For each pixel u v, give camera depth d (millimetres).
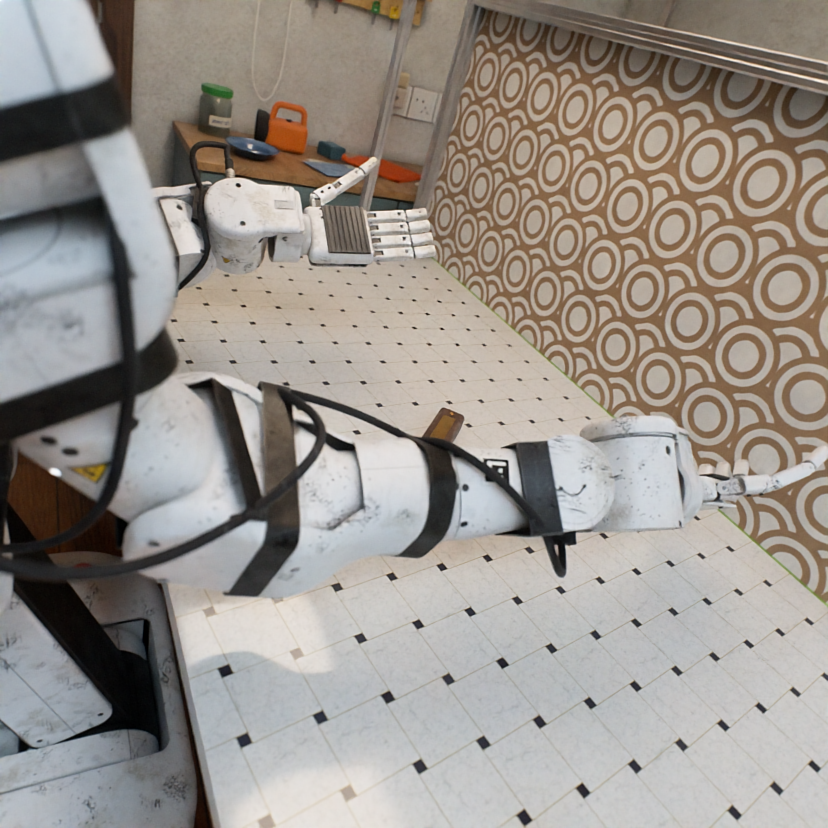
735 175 883
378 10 1670
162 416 359
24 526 676
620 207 1058
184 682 521
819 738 621
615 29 1023
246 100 1693
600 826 491
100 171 234
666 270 986
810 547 816
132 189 244
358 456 476
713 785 547
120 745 764
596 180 1100
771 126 838
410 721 523
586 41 1107
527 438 956
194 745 1152
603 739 556
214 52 1600
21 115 214
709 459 935
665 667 645
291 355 978
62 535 411
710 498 608
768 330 852
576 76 1130
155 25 1518
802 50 1537
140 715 812
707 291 927
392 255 861
